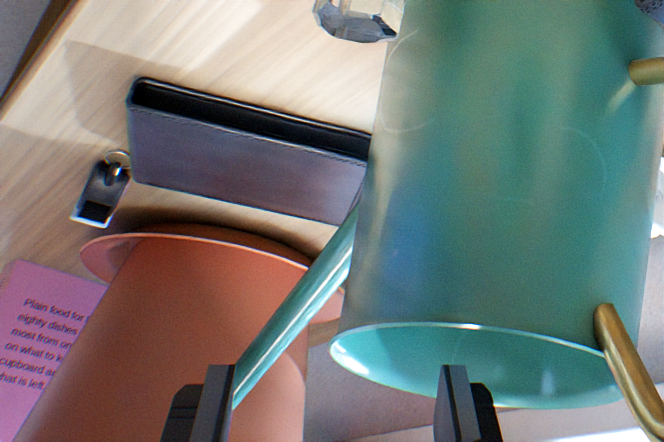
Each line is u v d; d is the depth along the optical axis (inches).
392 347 12.68
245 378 14.63
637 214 11.73
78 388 19.33
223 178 17.83
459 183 10.78
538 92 11.39
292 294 14.61
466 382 10.10
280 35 14.54
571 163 11.13
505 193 10.70
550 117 11.28
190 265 21.24
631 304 11.28
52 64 15.93
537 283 10.30
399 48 12.53
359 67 15.18
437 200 10.73
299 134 17.13
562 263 10.54
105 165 19.45
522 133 11.09
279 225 21.61
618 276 11.08
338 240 14.51
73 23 14.74
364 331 12.21
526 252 10.42
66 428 18.68
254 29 14.45
